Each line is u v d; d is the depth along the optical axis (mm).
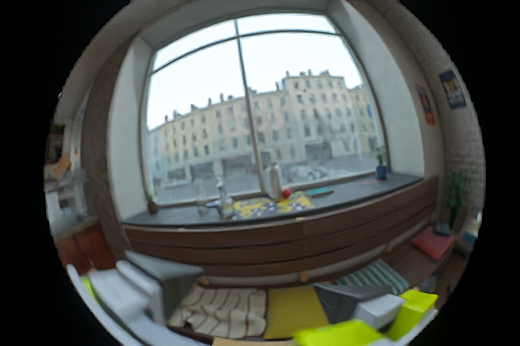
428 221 676
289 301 562
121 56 625
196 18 892
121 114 902
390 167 1135
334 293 57
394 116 898
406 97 648
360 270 634
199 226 770
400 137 896
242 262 722
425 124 604
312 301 525
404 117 766
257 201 1097
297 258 721
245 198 1255
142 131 1253
